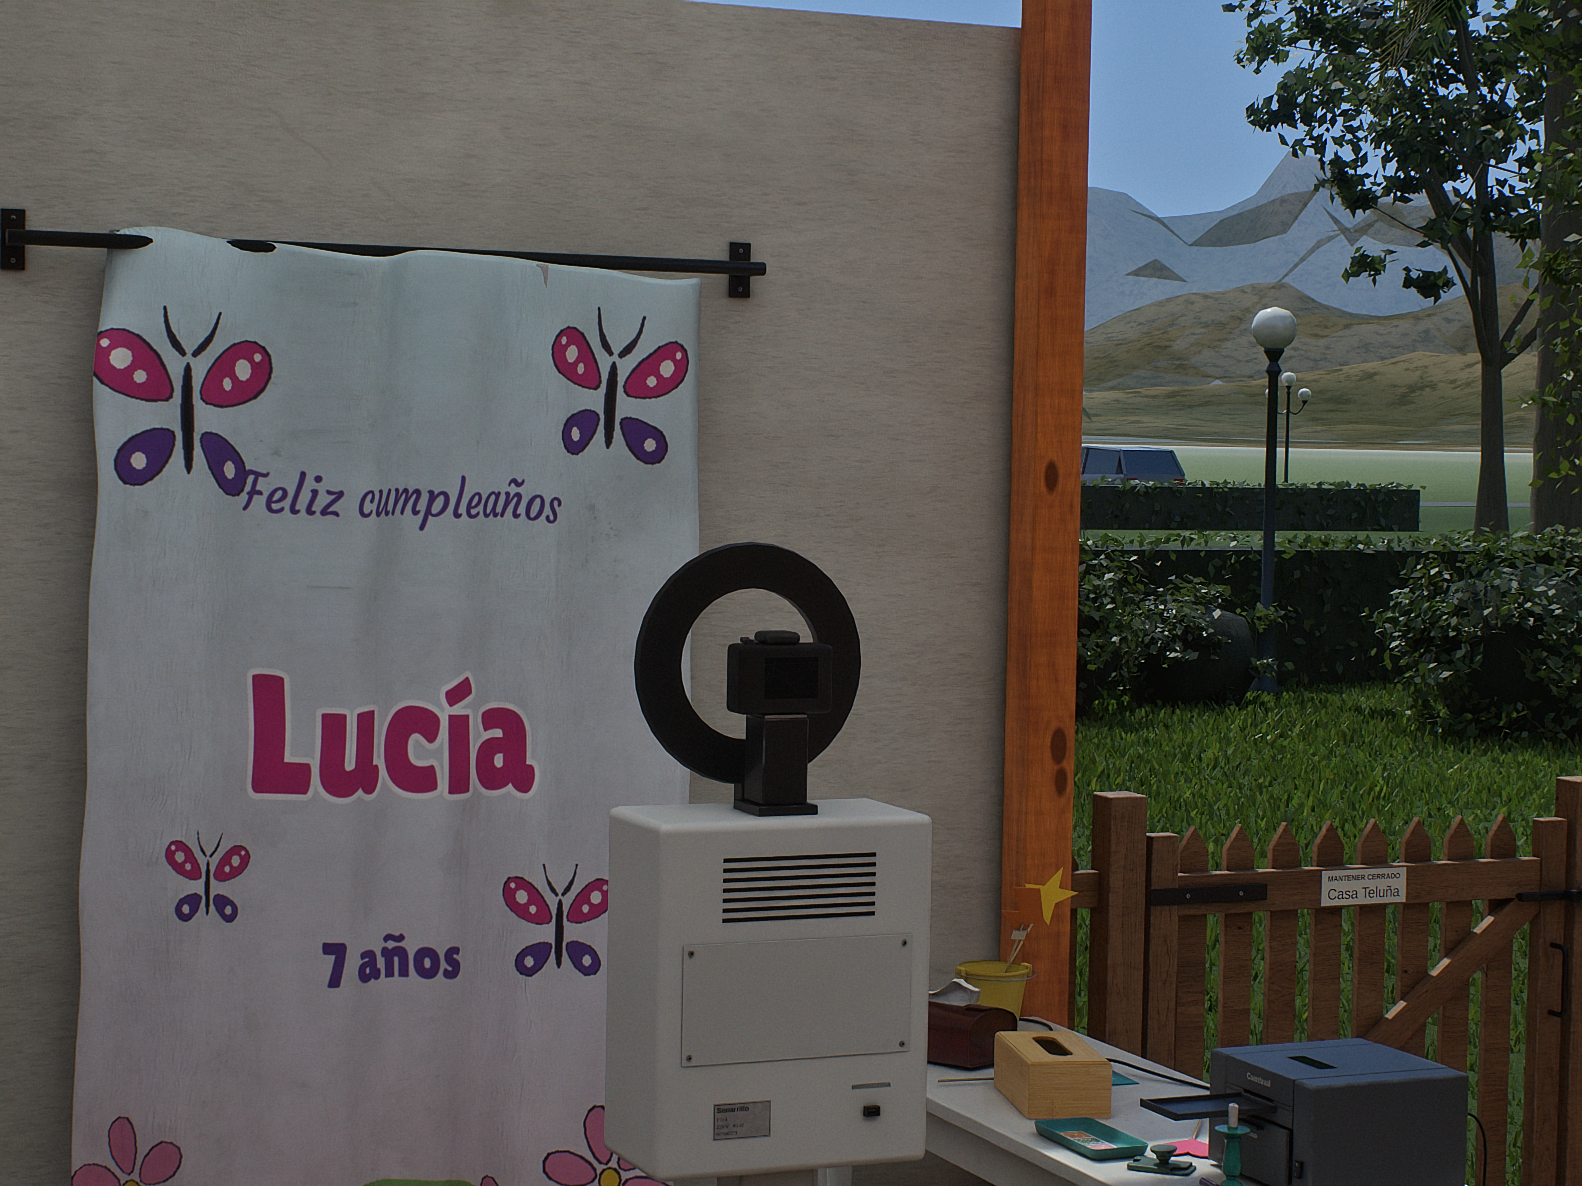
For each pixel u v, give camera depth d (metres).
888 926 3.691
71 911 5.105
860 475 5.643
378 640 5.196
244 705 5.125
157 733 5.047
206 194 5.130
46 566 5.058
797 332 5.576
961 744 5.757
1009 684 5.738
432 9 5.269
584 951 5.386
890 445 5.664
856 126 5.601
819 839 3.648
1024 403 5.679
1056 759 5.693
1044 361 5.637
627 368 5.344
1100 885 5.845
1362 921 6.101
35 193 5.017
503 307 5.251
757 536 5.567
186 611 5.037
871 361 5.639
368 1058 5.249
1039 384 5.635
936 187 5.673
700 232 5.490
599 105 5.400
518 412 5.279
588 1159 5.405
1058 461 5.660
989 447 5.747
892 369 5.657
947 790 5.751
